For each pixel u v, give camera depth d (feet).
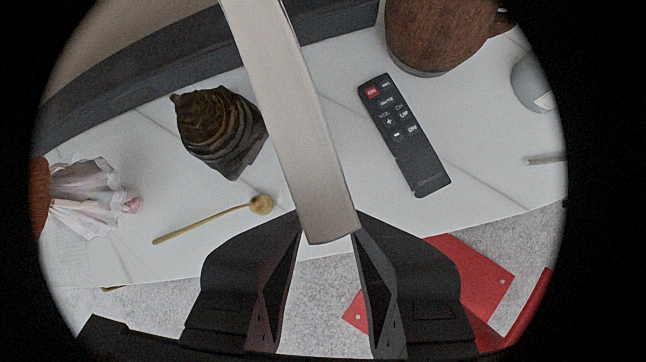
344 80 1.084
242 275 0.231
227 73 1.199
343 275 3.248
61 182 0.795
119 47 1.415
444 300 0.209
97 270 1.244
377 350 0.275
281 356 0.190
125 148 1.278
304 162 0.320
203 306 0.222
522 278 2.788
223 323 0.205
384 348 0.247
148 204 1.212
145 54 1.068
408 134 0.947
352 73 1.080
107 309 3.915
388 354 0.229
